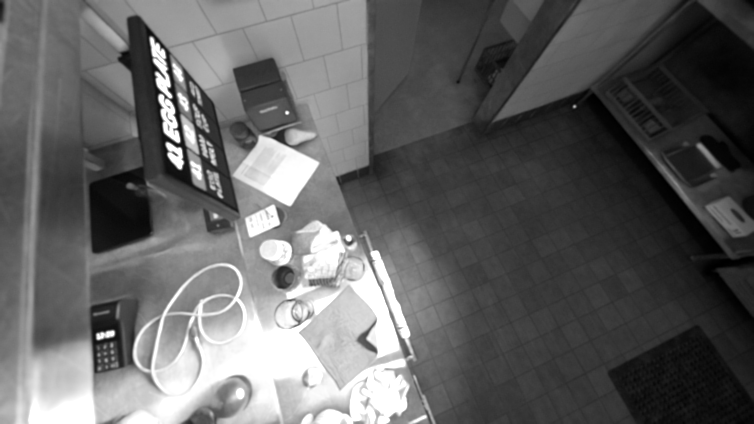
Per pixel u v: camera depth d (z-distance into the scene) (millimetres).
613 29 1388
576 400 1479
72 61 332
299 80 937
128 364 581
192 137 458
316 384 689
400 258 1738
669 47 1870
